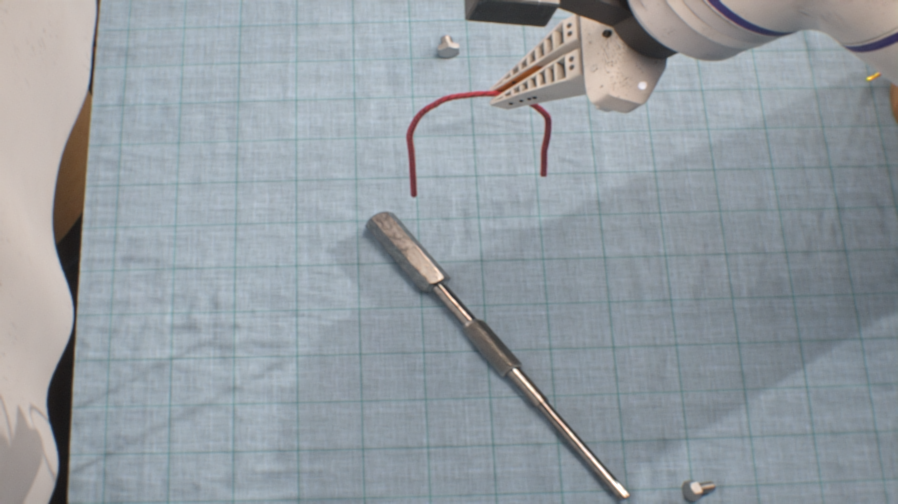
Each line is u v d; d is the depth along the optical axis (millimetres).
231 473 1297
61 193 2090
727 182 1426
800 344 1352
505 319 1363
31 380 1280
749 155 1440
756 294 1374
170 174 1430
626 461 1302
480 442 1310
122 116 1459
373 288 1377
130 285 1378
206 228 1404
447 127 1453
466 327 1341
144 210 1413
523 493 1289
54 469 1288
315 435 1313
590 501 1286
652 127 1453
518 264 1388
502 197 1419
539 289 1376
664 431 1315
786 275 1383
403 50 1493
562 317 1364
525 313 1366
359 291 1375
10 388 1193
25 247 1208
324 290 1376
